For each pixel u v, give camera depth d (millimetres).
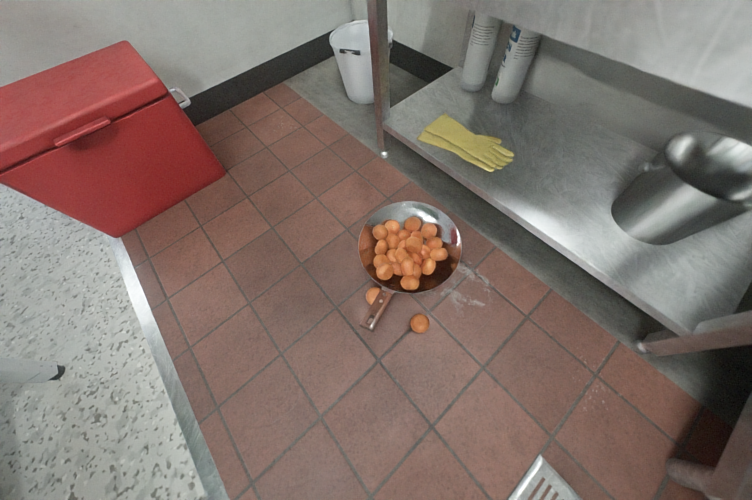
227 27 1146
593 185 754
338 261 890
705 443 603
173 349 784
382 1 665
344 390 703
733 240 646
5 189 1171
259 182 1091
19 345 821
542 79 948
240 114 1327
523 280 816
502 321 762
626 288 608
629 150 808
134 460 658
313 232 954
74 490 637
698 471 528
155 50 1045
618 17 359
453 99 986
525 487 584
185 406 708
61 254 979
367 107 1287
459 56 1136
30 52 859
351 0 1410
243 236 965
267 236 958
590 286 794
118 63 833
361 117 1253
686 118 736
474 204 967
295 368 737
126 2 923
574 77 873
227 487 621
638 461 596
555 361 703
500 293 802
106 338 814
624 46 371
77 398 736
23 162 712
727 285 596
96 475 649
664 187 550
